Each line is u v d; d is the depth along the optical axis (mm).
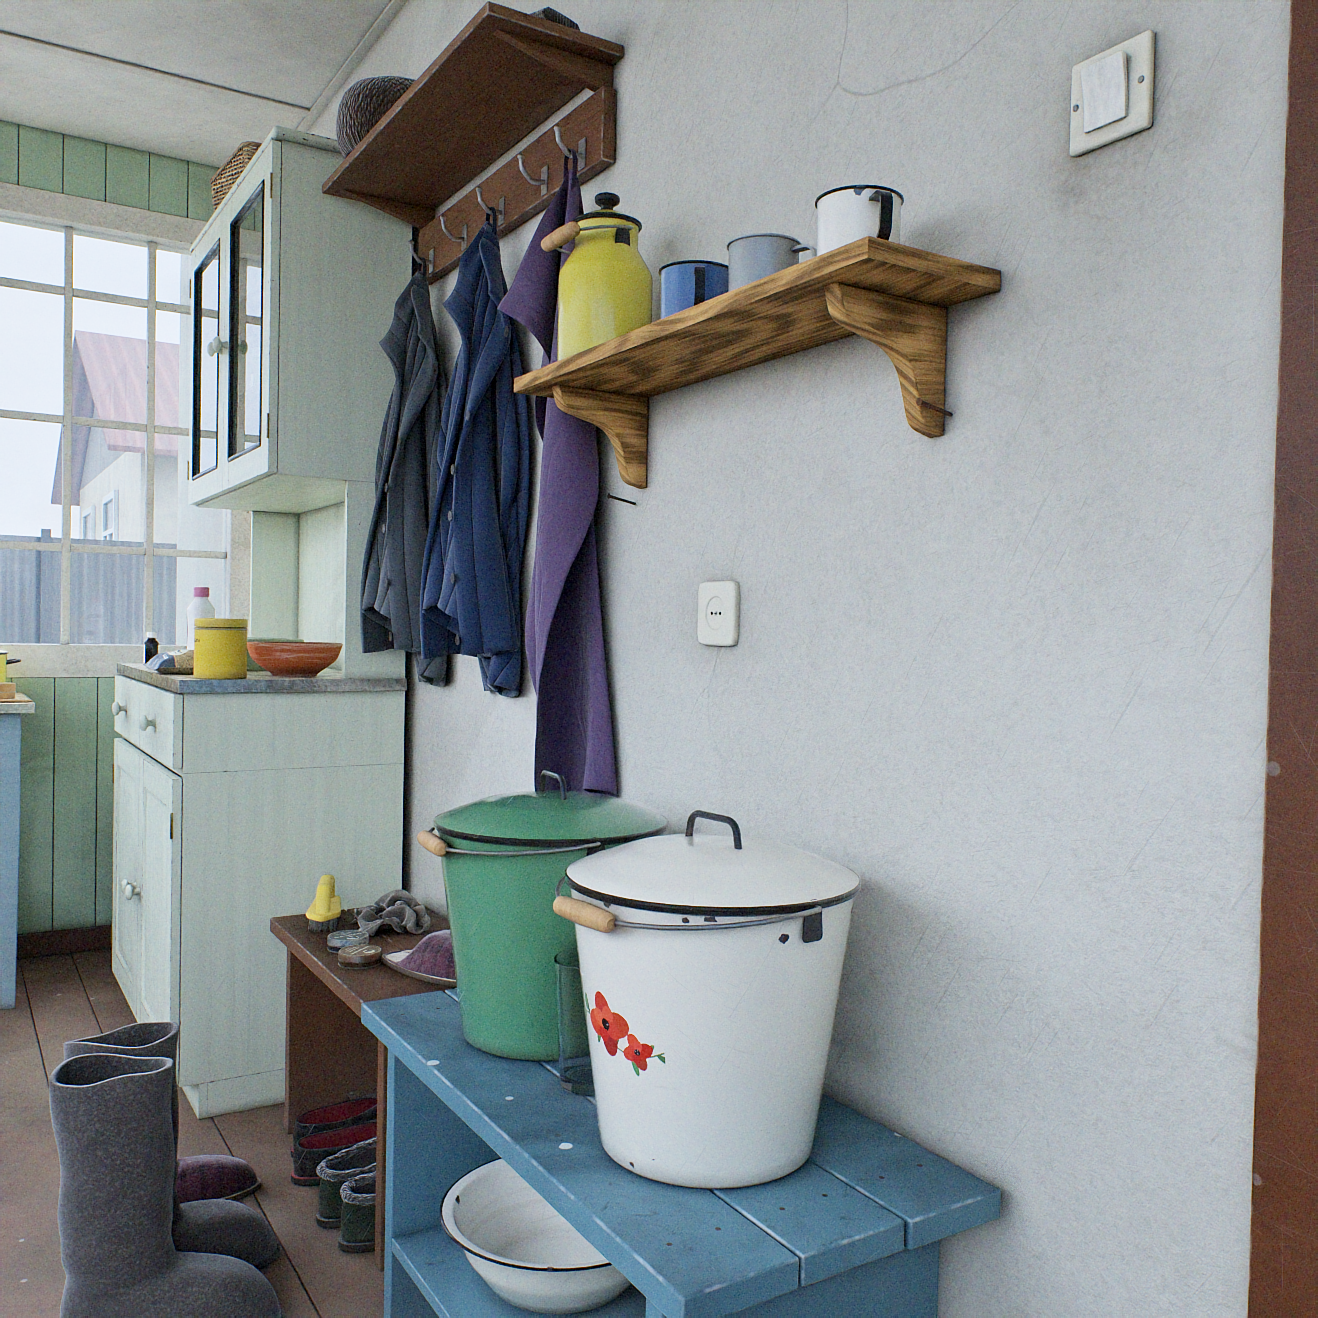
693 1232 996
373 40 2711
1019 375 1094
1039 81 1076
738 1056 1051
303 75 2911
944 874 1171
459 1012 1547
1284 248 866
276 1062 2338
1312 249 848
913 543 1211
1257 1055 880
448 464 1999
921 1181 1098
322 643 2578
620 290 1526
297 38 2727
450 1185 1565
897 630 1231
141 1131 1533
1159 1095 965
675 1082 1059
